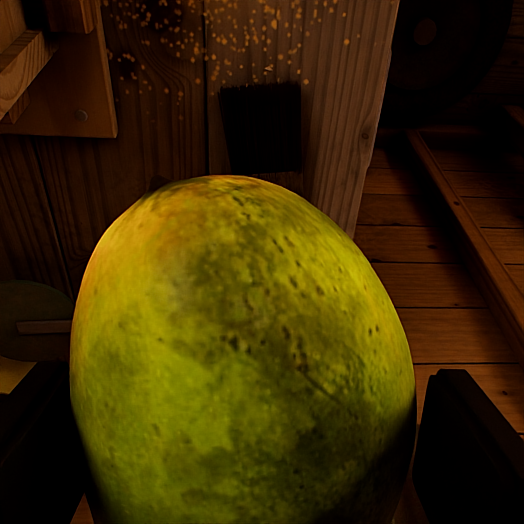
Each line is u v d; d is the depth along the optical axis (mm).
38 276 437
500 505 81
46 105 332
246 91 334
